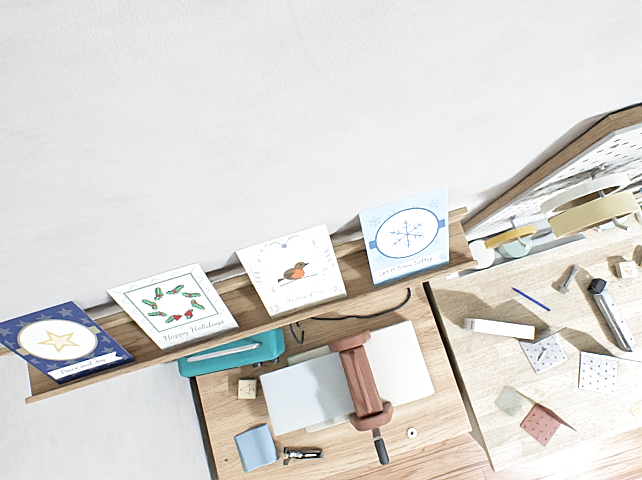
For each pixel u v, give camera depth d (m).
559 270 1.218
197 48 0.141
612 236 1.230
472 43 0.190
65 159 0.183
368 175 0.337
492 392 1.162
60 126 0.160
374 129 0.251
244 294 0.556
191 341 0.543
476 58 0.205
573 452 1.906
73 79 0.138
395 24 0.161
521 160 0.448
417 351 1.151
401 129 0.264
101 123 0.166
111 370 0.544
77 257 0.318
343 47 0.165
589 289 1.198
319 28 0.150
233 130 0.202
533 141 0.388
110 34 0.125
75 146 0.176
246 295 0.555
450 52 0.192
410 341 1.153
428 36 0.175
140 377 0.968
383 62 0.184
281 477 1.142
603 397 1.149
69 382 0.543
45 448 0.641
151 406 0.978
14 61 0.124
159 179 0.230
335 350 1.066
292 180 0.295
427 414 1.158
